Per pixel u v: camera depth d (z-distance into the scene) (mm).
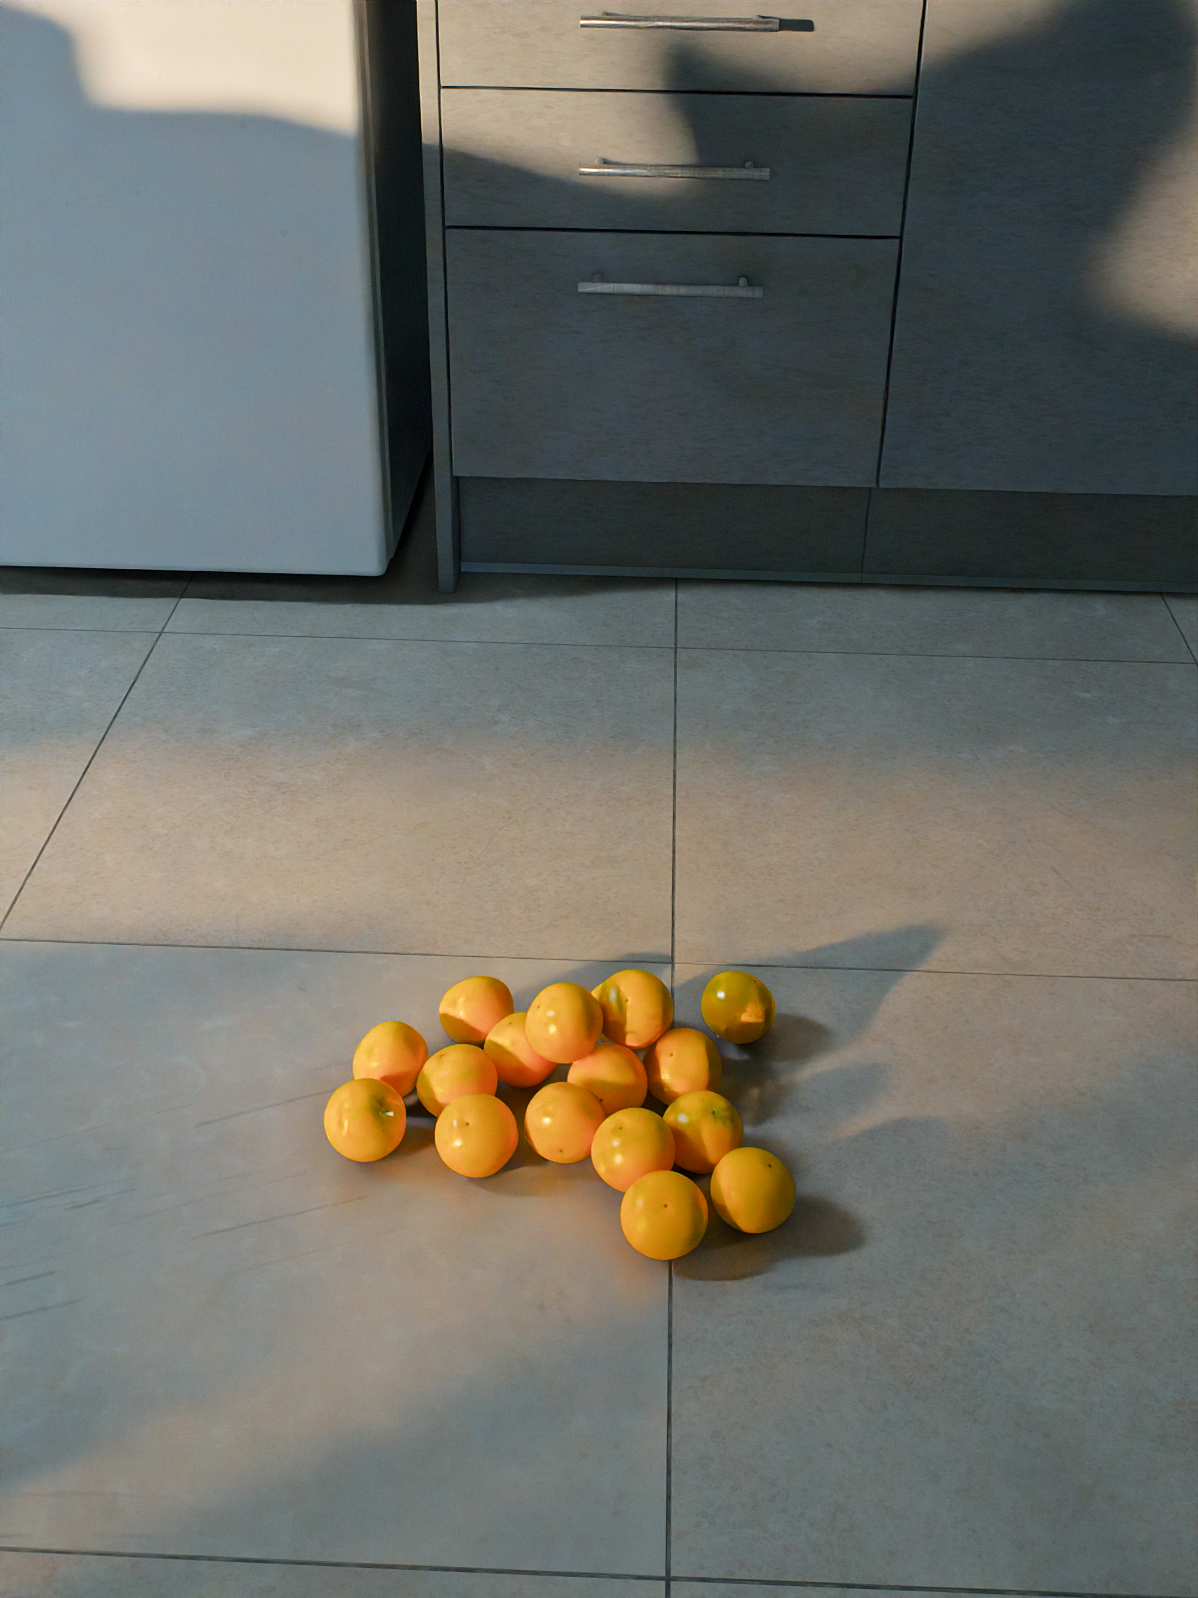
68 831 1732
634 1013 1376
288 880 1667
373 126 1930
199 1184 1331
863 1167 1356
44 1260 1265
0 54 1834
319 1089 1422
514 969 1558
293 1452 1131
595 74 1871
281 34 1814
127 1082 1426
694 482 2106
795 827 1756
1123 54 1840
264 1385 1175
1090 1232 1302
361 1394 1170
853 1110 1410
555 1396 1171
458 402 2065
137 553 2126
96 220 1920
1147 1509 1104
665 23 1801
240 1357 1195
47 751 1860
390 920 1616
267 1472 1118
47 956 1564
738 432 2071
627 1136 1291
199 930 1599
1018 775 1846
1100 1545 1082
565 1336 1214
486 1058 1378
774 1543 1080
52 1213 1303
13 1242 1279
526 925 1613
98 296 1964
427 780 1822
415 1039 1393
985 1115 1407
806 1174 1349
